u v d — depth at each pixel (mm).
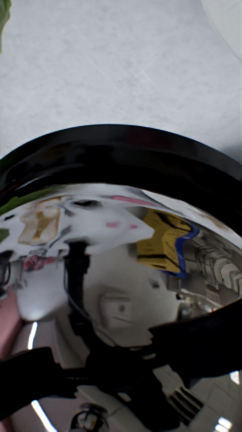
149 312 102
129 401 103
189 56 294
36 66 307
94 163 120
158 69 303
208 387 104
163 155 119
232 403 107
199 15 273
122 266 103
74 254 105
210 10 245
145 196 112
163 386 102
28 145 130
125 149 120
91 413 105
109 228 107
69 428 108
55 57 301
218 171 120
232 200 119
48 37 290
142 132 122
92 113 335
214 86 310
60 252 106
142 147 120
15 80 317
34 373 105
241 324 107
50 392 105
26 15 280
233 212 119
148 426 105
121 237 106
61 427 109
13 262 109
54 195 114
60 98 326
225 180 120
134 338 101
